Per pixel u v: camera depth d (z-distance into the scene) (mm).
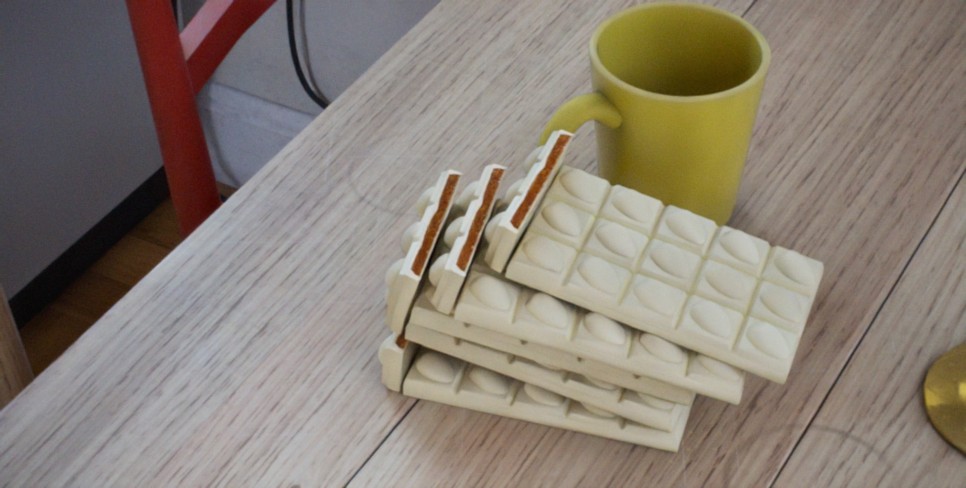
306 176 1024
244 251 977
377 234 987
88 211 2058
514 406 882
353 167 1030
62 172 1995
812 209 1004
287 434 878
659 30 976
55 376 906
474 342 877
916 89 1087
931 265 970
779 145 1046
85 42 1959
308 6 2042
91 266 2134
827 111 1071
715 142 928
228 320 937
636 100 914
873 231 991
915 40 1125
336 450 870
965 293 954
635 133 928
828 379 907
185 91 1234
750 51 955
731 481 857
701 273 862
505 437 877
